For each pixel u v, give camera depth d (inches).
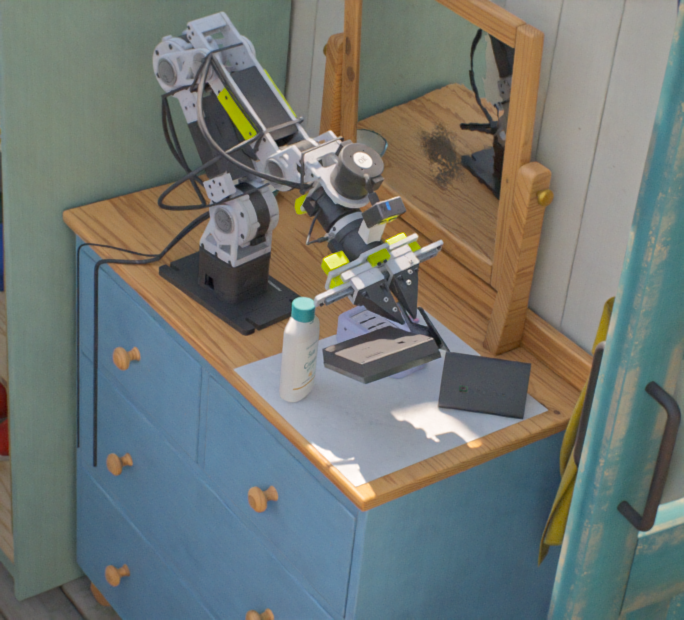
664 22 83.55
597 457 69.05
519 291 95.16
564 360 95.05
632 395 67.09
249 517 97.78
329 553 91.06
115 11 101.73
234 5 106.89
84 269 107.31
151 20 103.65
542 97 92.51
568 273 94.78
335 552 90.48
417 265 89.13
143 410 106.03
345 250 89.25
